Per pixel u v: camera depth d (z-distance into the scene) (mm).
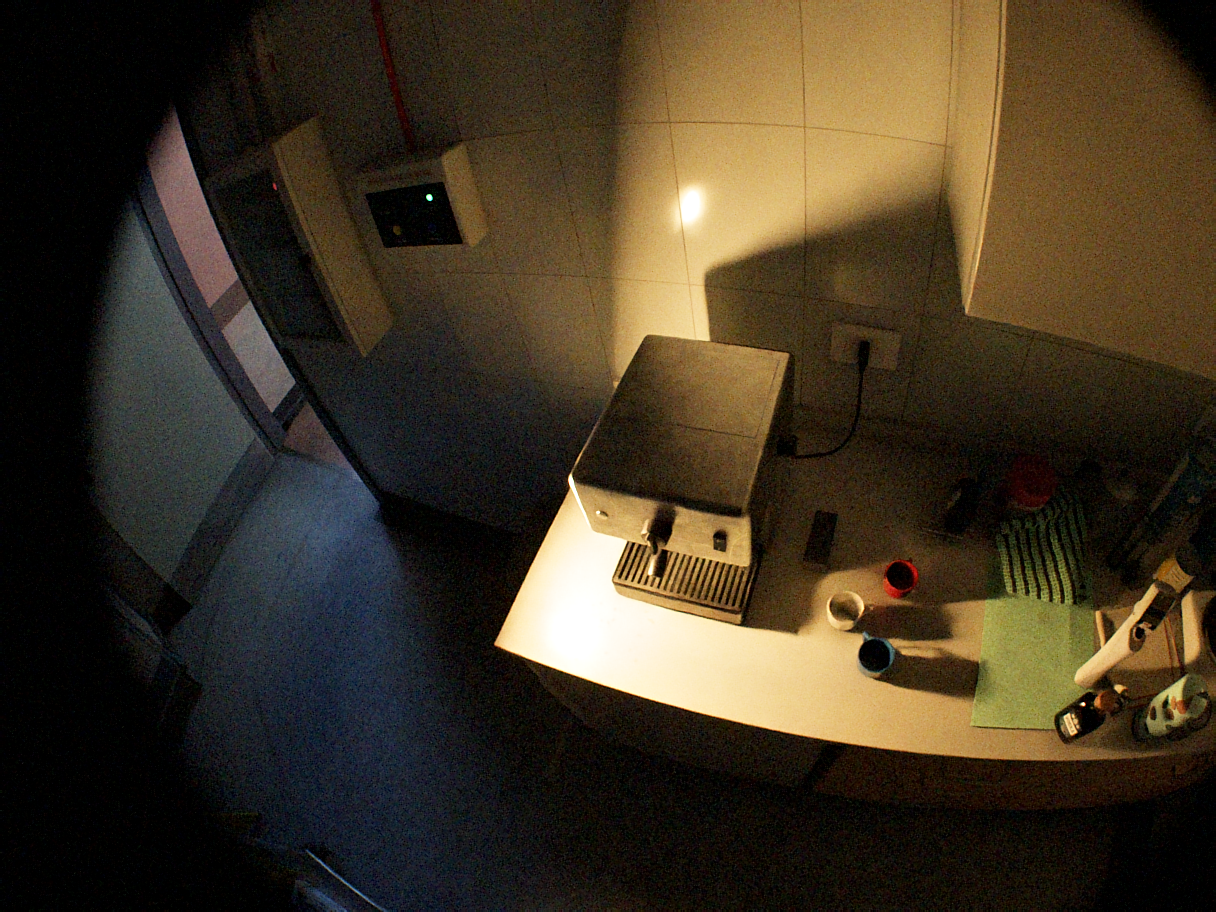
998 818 1250
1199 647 642
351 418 1799
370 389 1601
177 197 1620
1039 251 450
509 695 1697
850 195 775
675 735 1155
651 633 894
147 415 1607
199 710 1532
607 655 873
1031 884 1057
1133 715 656
